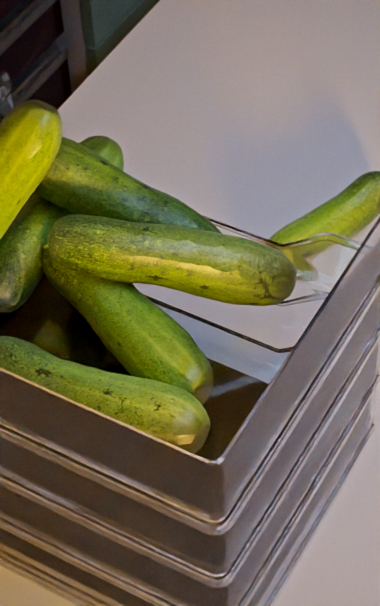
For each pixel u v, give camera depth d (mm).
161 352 782
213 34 1412
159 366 778
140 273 819
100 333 825
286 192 1231
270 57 1378
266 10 1440
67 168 853
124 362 804
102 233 811
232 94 1337
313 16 1428
